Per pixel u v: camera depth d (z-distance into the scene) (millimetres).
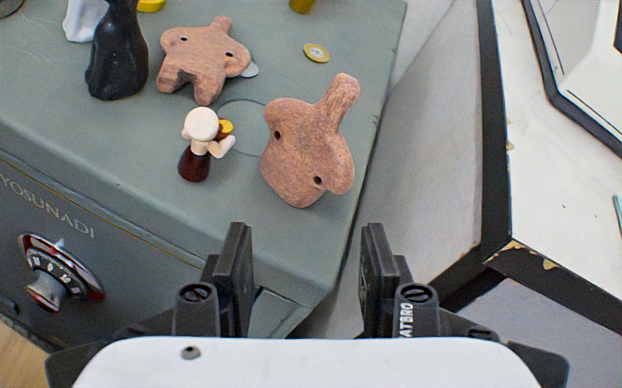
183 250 326
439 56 532
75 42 338
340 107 260
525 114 297
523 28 403
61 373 100
